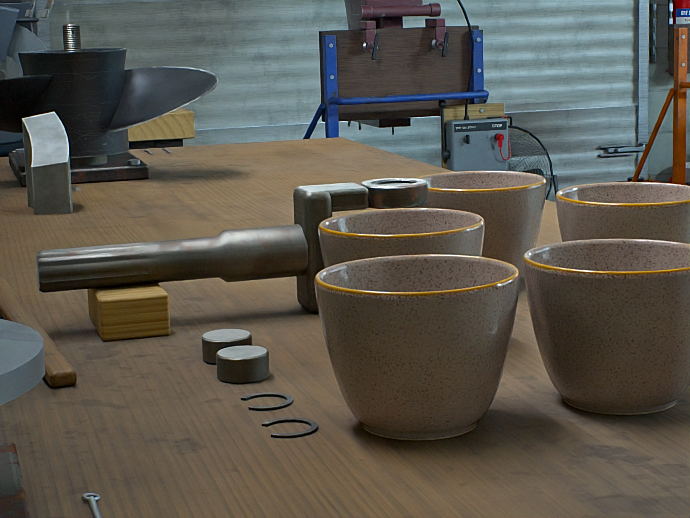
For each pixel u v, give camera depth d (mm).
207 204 1339
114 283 826
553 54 6469
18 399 691
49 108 1516
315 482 559
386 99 4859
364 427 624
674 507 520
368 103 4850
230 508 533
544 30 6438
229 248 836
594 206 811
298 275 859
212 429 633
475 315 585
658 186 880
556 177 6336
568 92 6517
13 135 1926
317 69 6160
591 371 625
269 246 843
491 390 610
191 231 1184
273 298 908
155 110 1505
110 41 5888
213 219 1245
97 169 1527
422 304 577
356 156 1706
